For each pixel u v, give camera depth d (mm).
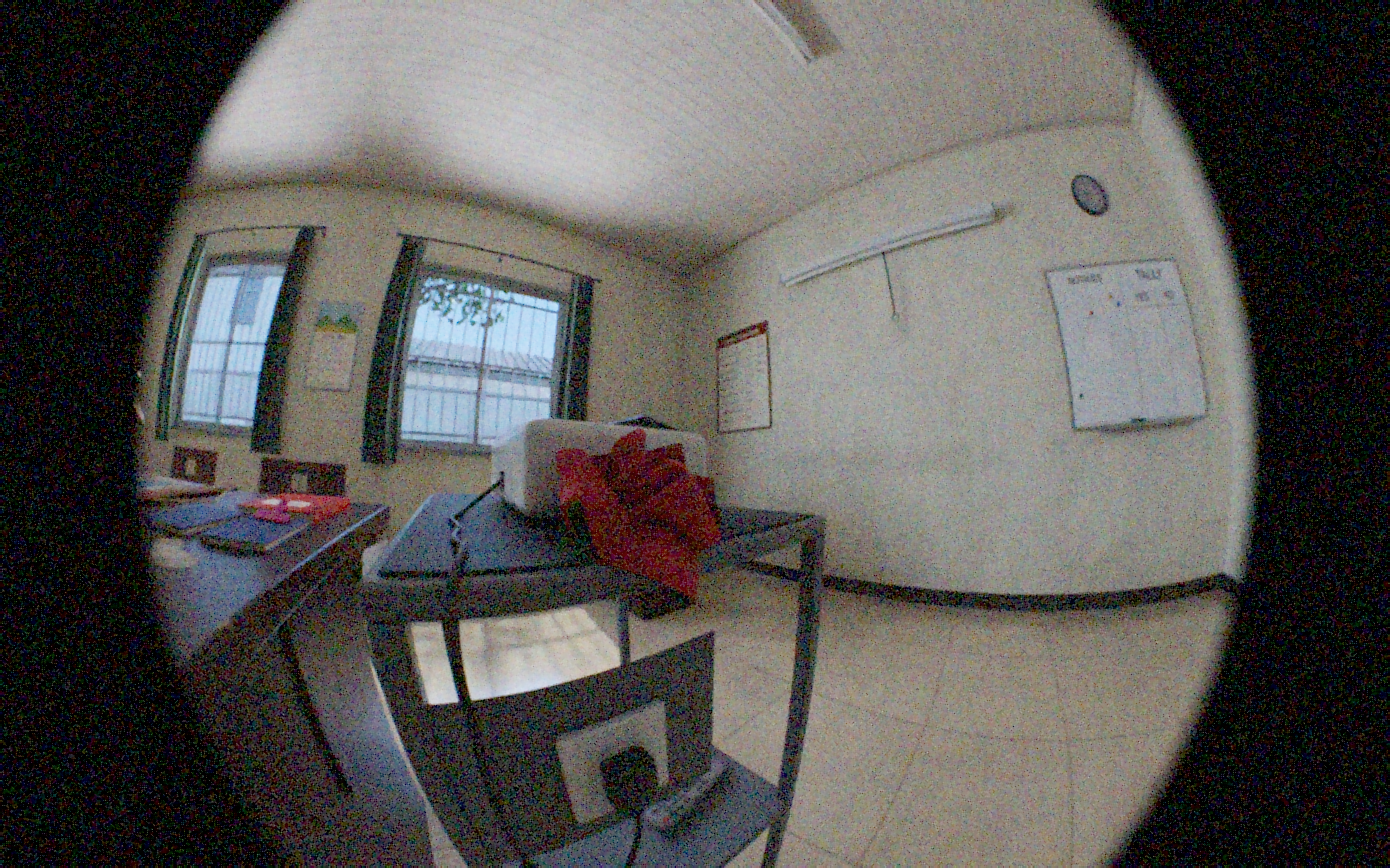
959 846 228
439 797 85
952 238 1566
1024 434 1269
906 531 1856
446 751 98
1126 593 529
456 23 583
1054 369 1092
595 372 2991
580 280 2768
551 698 149
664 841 268
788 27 931
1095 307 789
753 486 2908
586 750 149
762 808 326
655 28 1003
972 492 1527
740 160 2065
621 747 165
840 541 2234
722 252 3317
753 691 1142
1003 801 265
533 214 2487
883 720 817
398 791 244
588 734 152
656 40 1083
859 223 2130
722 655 1452
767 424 2814
